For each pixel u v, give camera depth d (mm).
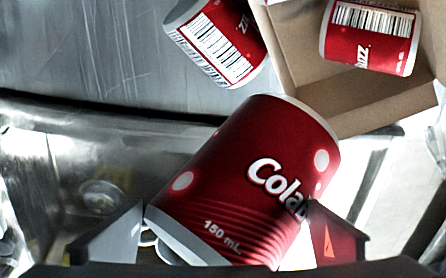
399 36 320
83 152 623
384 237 1940
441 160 1425
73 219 668
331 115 374
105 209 655
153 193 680
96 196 639
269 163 157
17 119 402
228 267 88
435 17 331
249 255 131
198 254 125
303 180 161
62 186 650
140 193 677
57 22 360
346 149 483
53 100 394
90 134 423
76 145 615
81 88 392
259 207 143
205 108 422
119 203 680
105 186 658
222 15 322
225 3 330
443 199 1879
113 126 399
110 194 653
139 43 381
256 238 136
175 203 140
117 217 115
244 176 150
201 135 418
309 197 162
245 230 135
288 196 153
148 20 373
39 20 356
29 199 518
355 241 98
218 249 126
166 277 71
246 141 165
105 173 647
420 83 377
